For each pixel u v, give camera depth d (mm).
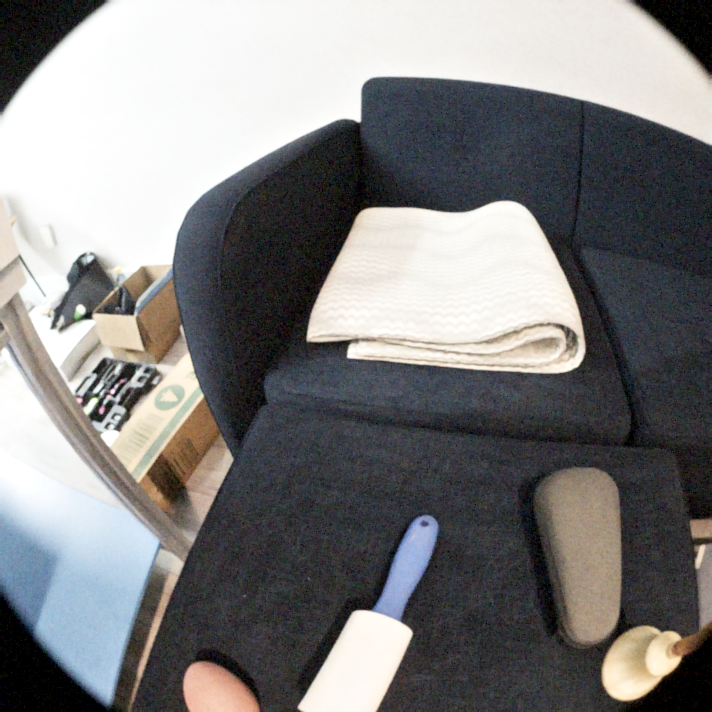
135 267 1462
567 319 466
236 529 365
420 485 403
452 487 399
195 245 448
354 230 741
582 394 493
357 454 438
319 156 685
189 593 308
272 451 443
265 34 839
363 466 425
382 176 901
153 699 210
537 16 700
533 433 475
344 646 234
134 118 1022
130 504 445
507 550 337
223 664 252
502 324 490
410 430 474
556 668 232
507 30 755
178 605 298
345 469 422
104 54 827
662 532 318
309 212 673
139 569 503
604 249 855
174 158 1133
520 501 379
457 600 302
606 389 498
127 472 443
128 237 1364
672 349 548
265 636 277
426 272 618
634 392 503
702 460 437
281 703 226
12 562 443
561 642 252
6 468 616
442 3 732
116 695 437
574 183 793
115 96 955
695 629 220
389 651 231
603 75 771
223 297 474
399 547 330
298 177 609
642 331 590
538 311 473
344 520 373
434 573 325
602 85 794
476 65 852
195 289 463
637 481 375
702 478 462
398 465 425
